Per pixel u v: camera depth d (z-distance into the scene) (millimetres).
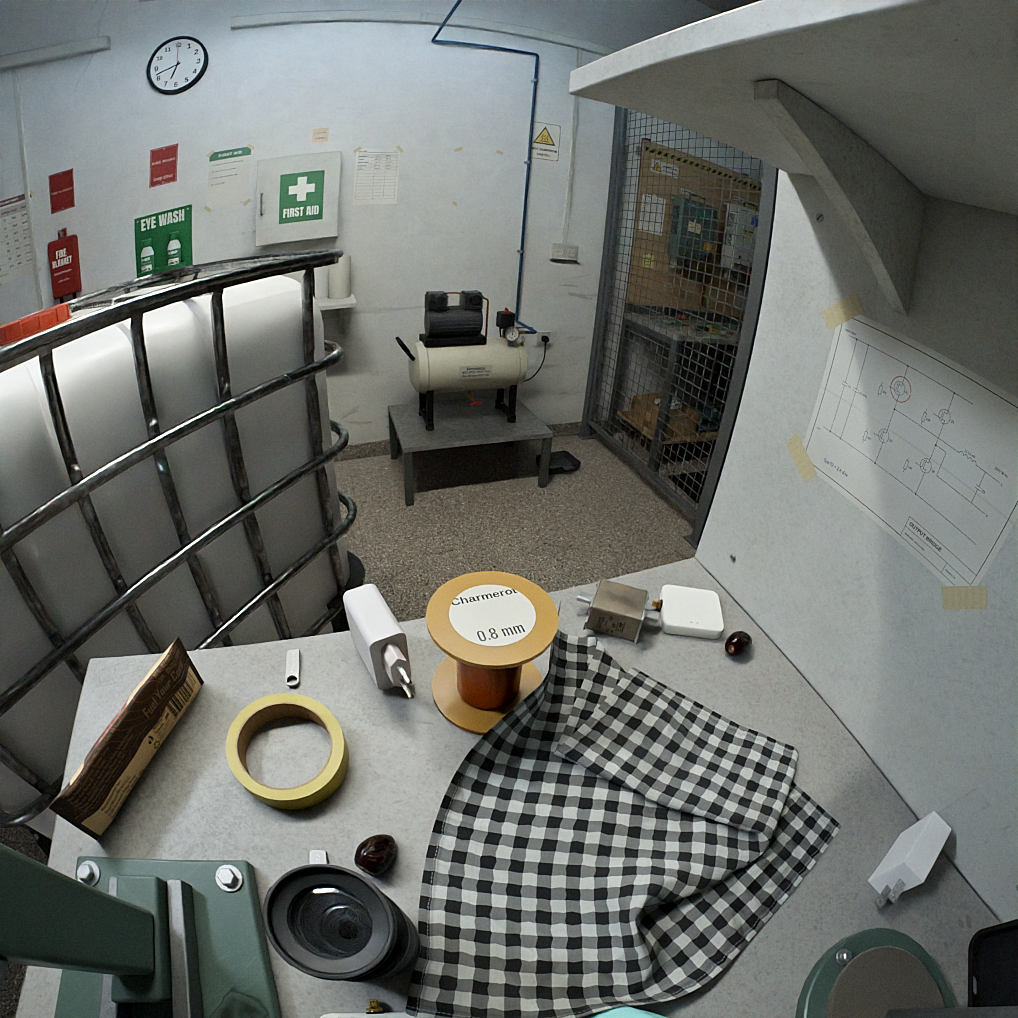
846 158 159
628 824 277
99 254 1408
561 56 1654
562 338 2623
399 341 1995
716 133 252
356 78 1460
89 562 531
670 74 162
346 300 1919
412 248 2074
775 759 308
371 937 132
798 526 393
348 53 1361
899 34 62
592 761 316
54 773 444
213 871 195
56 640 463
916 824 211
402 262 2097
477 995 163
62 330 377
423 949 189
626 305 2589
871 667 312
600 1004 154
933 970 122
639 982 167
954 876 177
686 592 476
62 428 429
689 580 512
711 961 175
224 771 276
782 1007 138
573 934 206
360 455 2559
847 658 339
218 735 301
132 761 234
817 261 310
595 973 180
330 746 316
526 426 2313
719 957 177
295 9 1117
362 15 1229
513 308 2429
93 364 495
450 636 312
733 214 2297
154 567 650
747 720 353
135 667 333
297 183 1578
